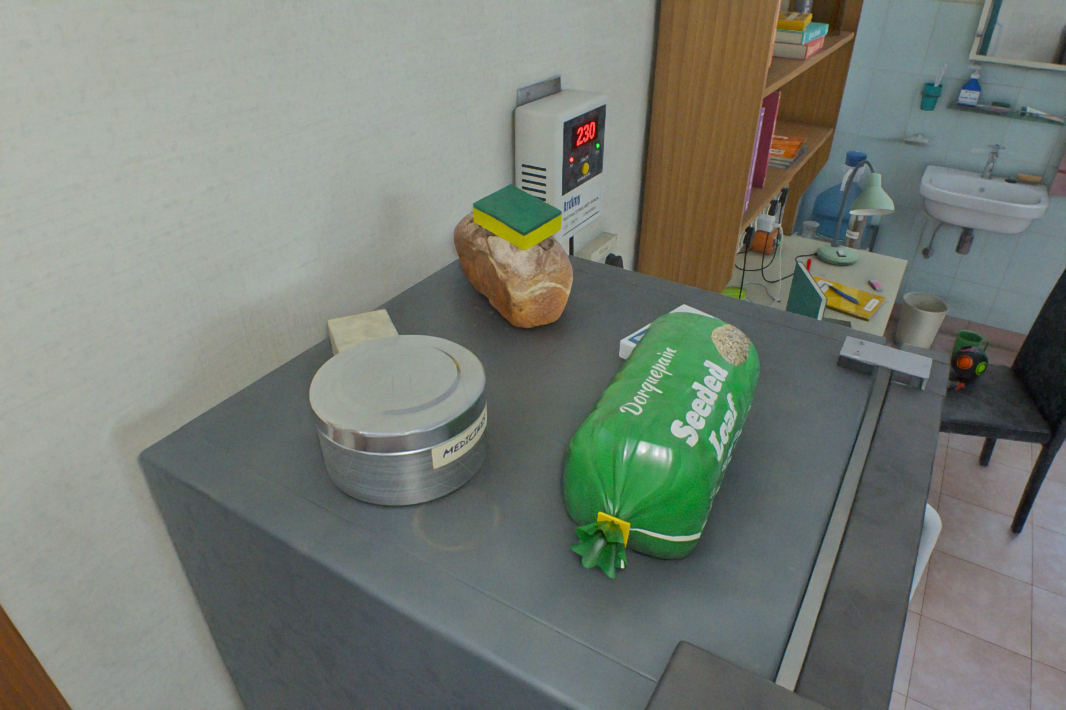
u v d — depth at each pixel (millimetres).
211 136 632
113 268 588
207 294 678
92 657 678
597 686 416
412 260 943
